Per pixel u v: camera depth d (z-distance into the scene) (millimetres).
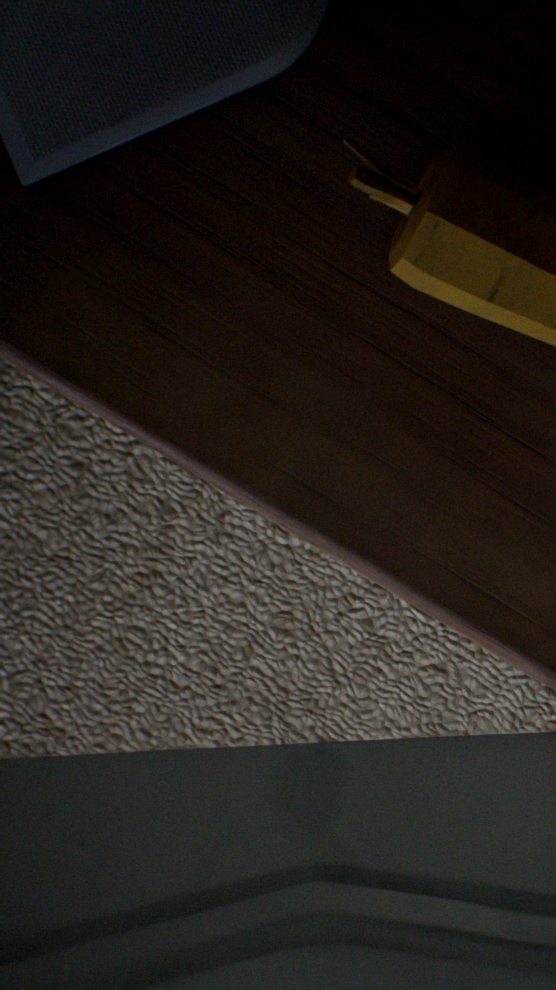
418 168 478
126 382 484
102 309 479
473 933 75
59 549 1372
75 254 475
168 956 74
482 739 99
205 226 477
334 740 1420
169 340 482
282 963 75
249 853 84
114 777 94
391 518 497
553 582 504
